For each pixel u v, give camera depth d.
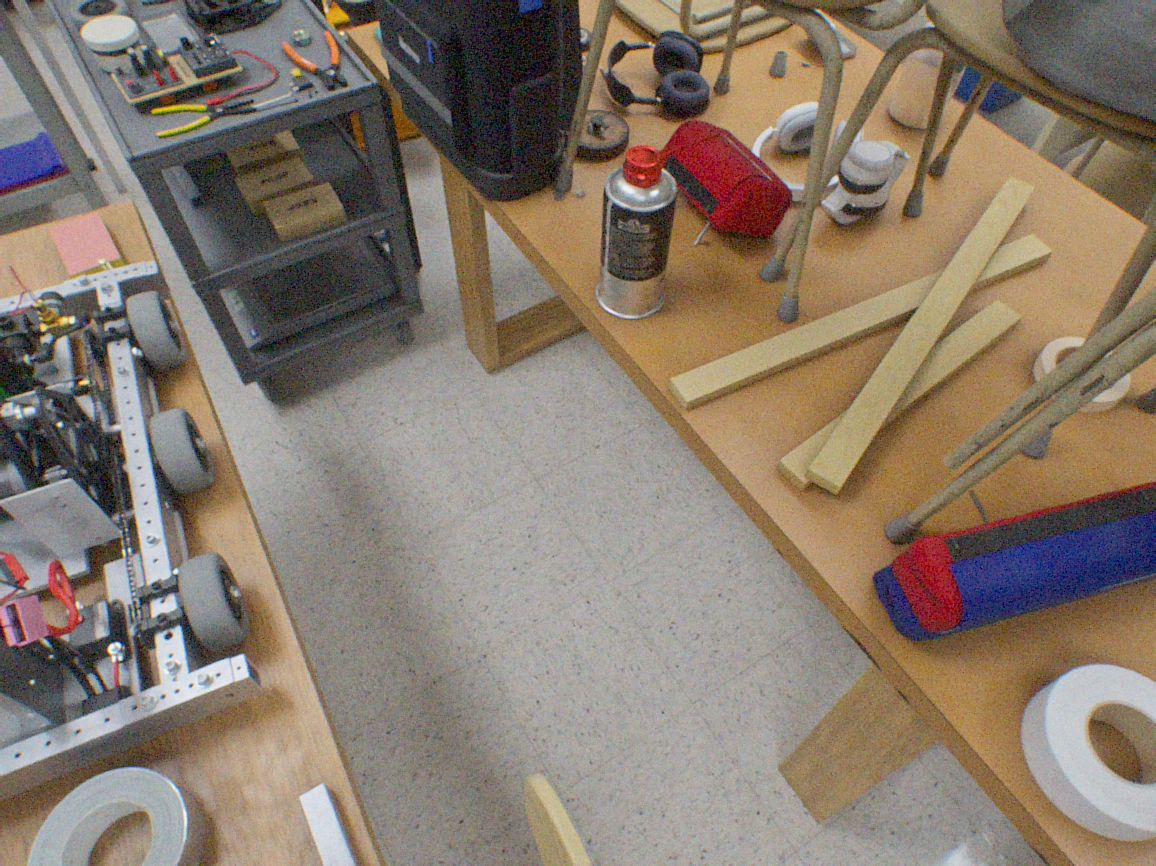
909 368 1.085
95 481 0.903
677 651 1.656
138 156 1.352
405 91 1.304
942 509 1.005
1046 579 0.813
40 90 1.956
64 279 1.198
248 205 1.729
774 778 1.520
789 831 1.469
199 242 1.660
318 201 1.685
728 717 1.582
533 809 0.805
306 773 0.815
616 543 1.794
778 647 1.666
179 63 1.471
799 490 1.015
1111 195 1.867
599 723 1.569
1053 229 1.311
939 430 1.074
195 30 1.590
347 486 1.860
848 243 1.280
